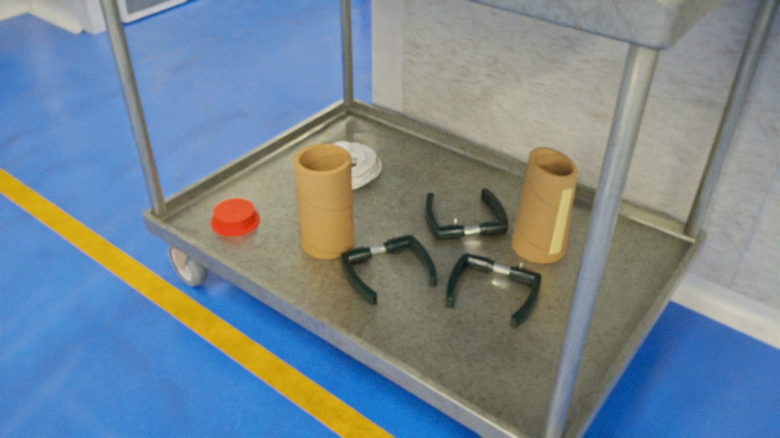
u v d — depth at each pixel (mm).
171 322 1267
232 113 1890
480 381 984
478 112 1445
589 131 1300
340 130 1540
